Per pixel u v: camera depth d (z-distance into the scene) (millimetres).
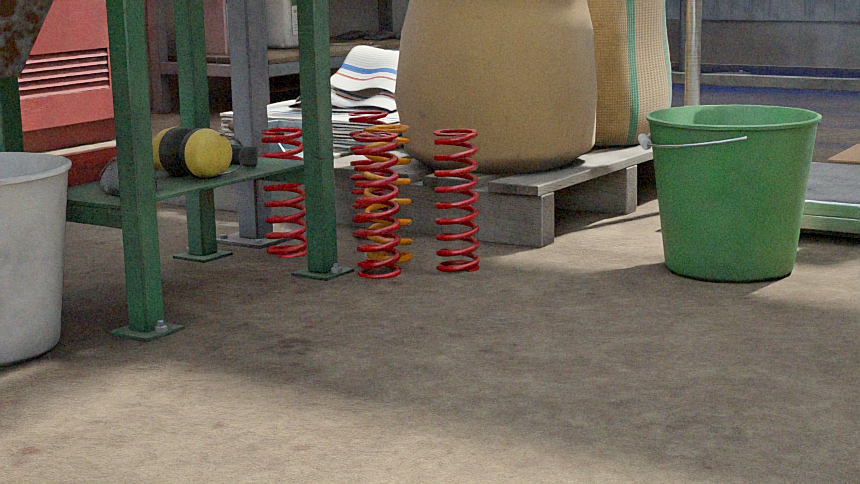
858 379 1806
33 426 1697
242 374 1884
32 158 2092
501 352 1959
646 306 2186
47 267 1956
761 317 2109
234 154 2414
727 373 1843
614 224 2816
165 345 2030
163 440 1639
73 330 2120
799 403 1719
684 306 2181
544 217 2612
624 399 1748
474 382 1829
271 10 5009
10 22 1892
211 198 2580
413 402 1755
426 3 2699
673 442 1596
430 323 2116
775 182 2262
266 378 1865
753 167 2245
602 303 2210
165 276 2455
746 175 2249
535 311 2171
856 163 3495
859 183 2764
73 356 1985
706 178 2268
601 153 2957
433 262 2518
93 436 1657
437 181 2702
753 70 5943
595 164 2815
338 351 1981
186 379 1868
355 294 2300
